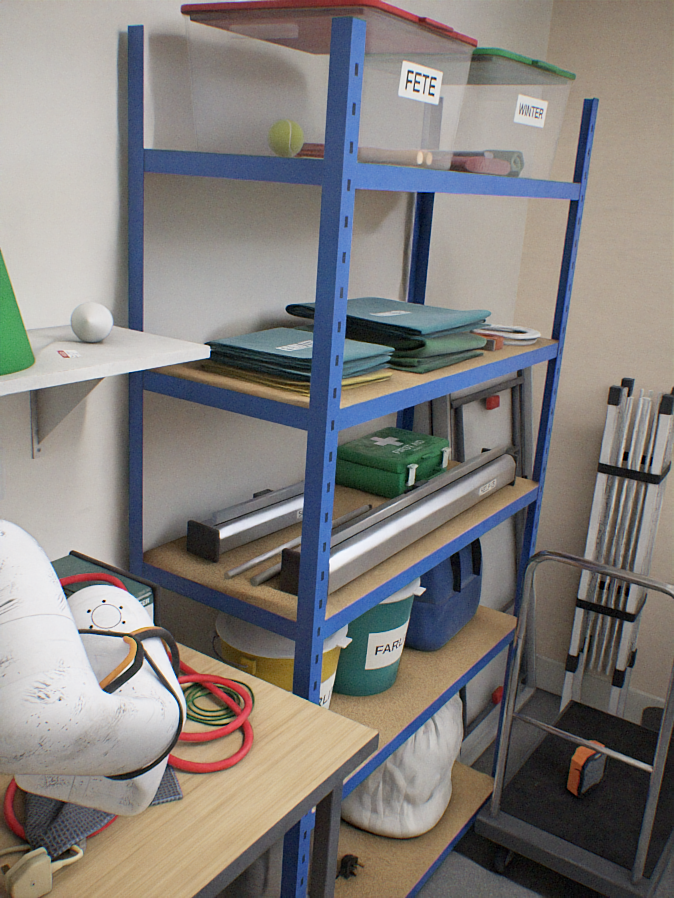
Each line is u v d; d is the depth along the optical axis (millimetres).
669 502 2826
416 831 2239
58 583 634
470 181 1566
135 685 666
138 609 718
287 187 1843
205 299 1711
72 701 565
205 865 1074
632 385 2755
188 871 1063
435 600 2108
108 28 1393
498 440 2814
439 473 2139
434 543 1821
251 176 1328
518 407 2858
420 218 2282
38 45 1298
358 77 1220
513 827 2254
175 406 1706
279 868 1830
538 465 2245
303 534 1413
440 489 1906
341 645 1670
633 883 2093
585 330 2862
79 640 612
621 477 2896
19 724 549
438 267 2467
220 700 1409
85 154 1408
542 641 3180
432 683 2025
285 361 1461
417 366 1676
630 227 2719
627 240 2732
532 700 3128
